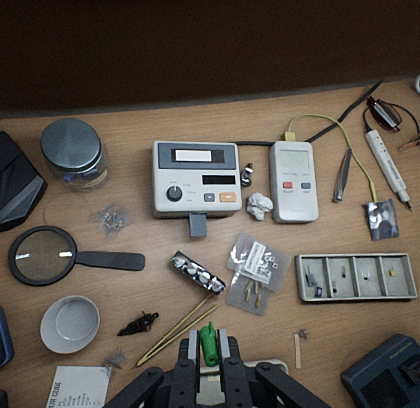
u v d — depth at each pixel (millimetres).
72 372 370
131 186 429
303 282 432
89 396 369
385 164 505
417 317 472
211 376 395
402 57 50
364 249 479
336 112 522
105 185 423
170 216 409
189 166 386
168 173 383
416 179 524
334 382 428
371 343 450
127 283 402
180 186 383
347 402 426
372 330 454
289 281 445
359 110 532
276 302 435
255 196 438
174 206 376
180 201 378
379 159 511
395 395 419
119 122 445
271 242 453
